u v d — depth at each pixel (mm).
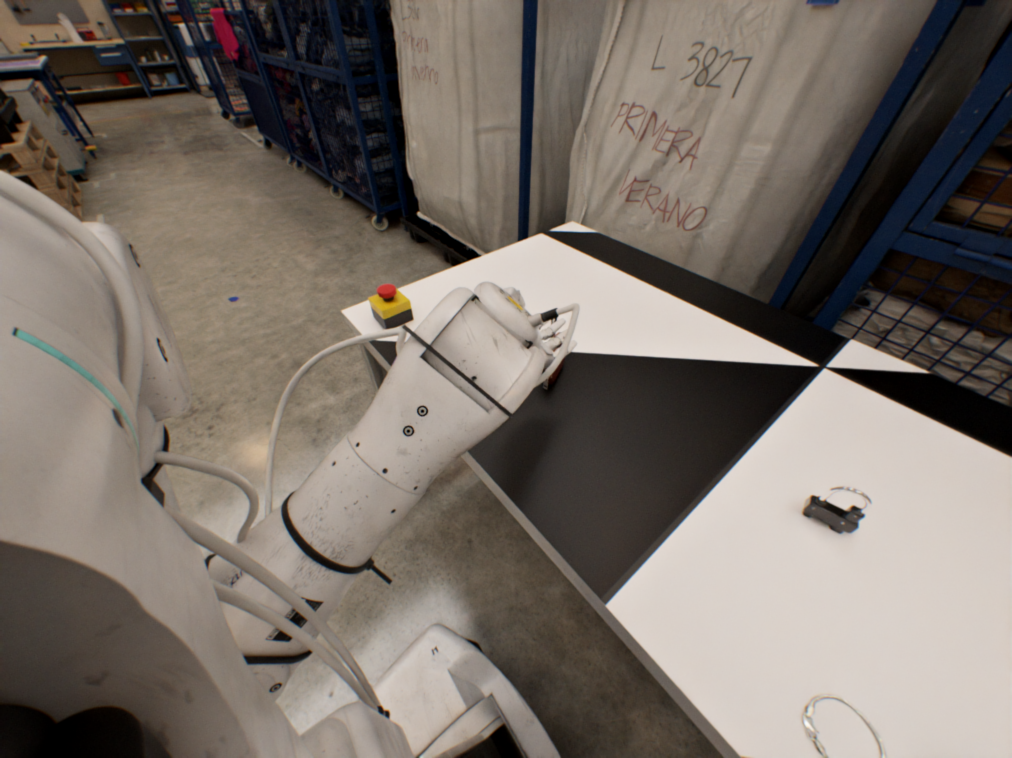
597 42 1872
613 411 670
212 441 1616
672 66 1157
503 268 1035
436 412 282
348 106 2570
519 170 1799
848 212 1179
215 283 2541
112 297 148
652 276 995
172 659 80
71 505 62
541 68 1749
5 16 6701
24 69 4055
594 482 572
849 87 929
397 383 282
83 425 76
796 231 1172
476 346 288
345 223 3209
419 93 2080
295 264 2712
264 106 4179
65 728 70
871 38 866
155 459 192
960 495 549
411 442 283
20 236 106
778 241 1197
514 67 1716
